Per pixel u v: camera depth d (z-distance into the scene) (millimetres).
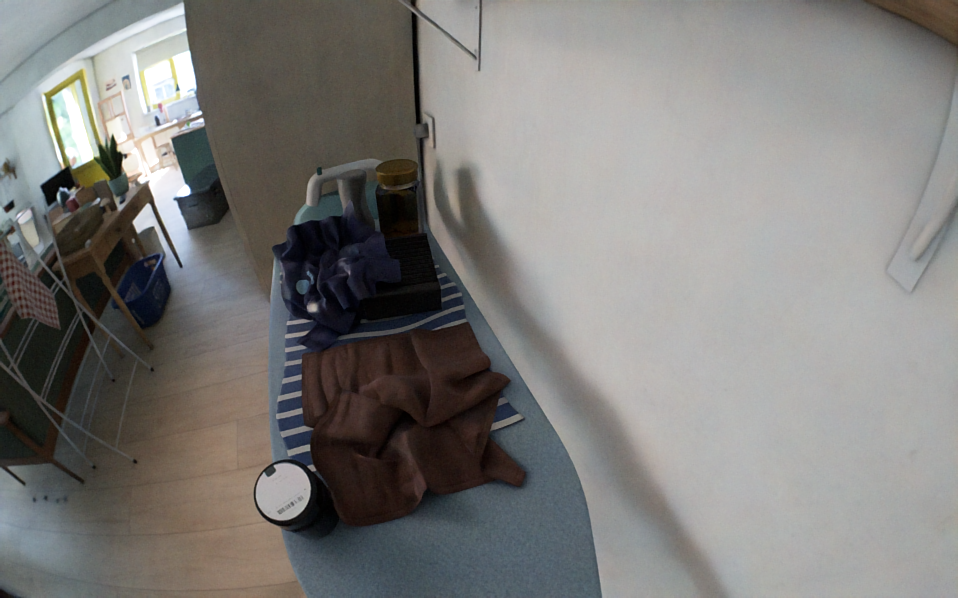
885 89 77
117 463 917
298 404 418
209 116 639
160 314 1670
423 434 385
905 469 82
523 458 378
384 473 348
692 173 234
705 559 269
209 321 1681
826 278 149
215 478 1017
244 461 1101
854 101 99
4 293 489
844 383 139
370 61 745
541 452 383
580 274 418
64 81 1677
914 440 80
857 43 80
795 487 173
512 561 284
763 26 133
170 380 1337
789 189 161
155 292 1631
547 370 569
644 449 363
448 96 668
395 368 472
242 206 819
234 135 701
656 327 315
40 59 975
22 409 522
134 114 3474
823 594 115
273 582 764
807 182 148
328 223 595
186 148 2711
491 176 583
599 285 388
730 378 238
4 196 1344
